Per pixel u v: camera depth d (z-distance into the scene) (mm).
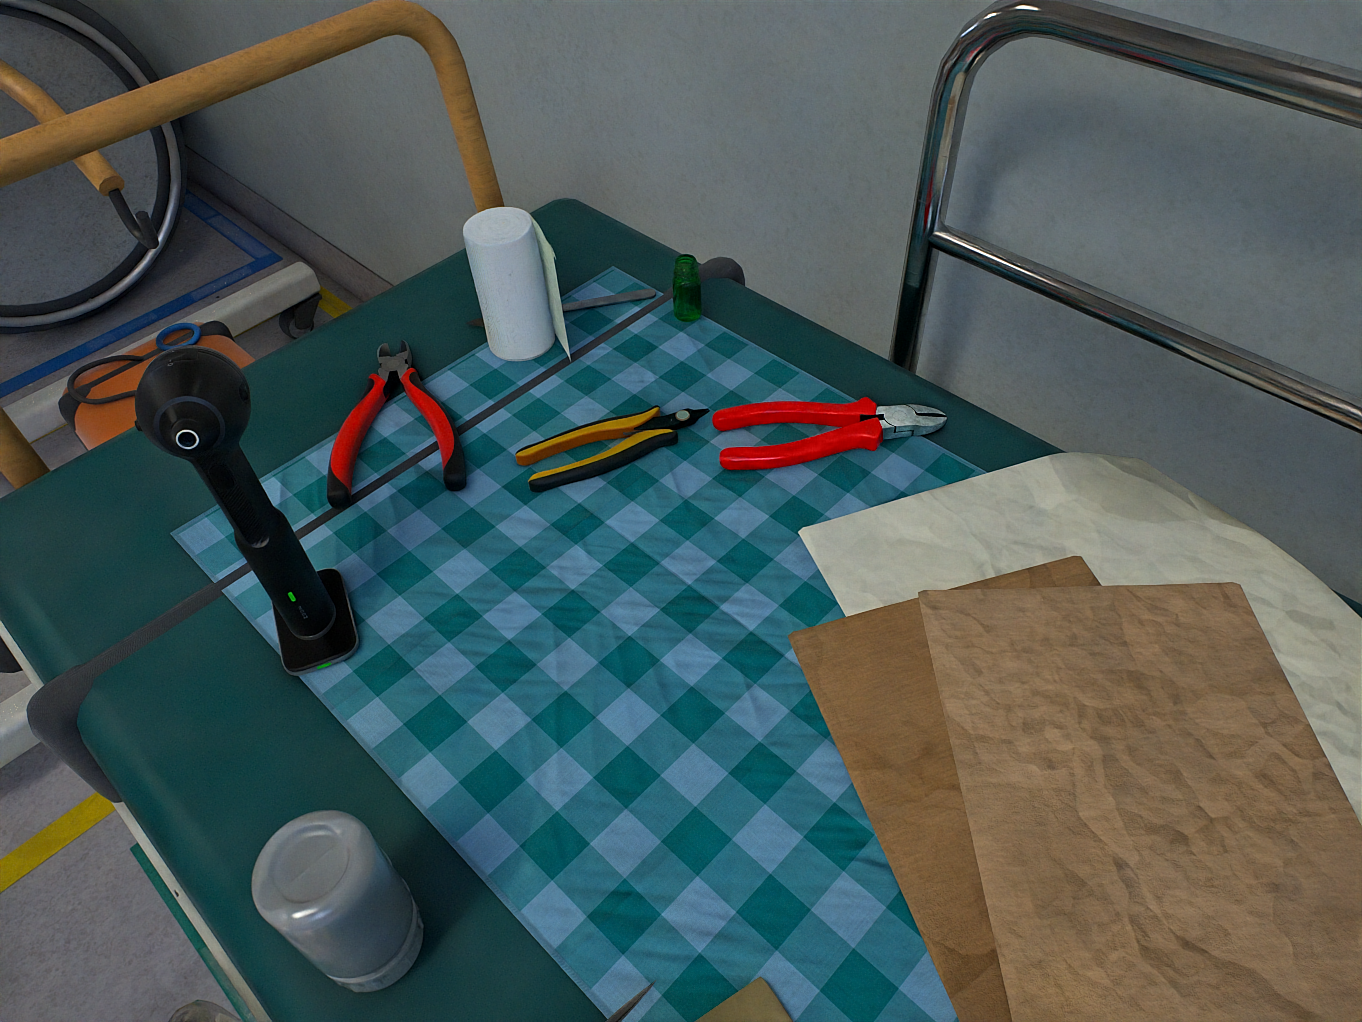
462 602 572
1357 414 537
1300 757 483
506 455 654
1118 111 636
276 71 699
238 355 1419
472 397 695
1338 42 531
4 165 606
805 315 968
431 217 1432
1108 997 413
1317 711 502
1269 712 501
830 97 794
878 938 436
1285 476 699
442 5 1107
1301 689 511
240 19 1511
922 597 556
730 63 850
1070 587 557
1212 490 749
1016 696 512
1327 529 699
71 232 1722
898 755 493
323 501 632
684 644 546
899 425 639
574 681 533
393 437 670
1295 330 635
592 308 761
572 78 1016
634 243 821
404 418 683
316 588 532
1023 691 514
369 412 670
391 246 1596
